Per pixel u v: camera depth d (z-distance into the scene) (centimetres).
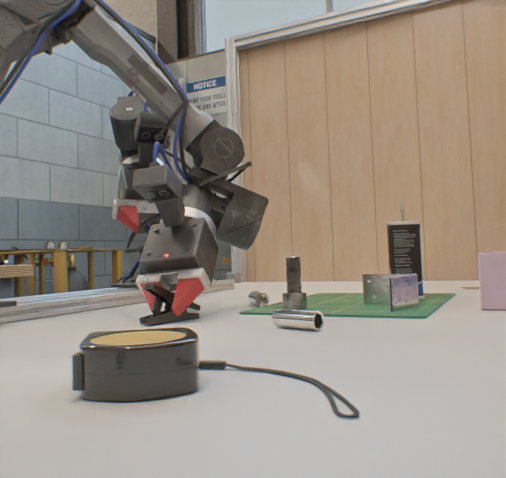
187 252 59.8
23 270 170.7
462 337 43.1
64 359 39.4
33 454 20.2
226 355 38.8
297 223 135.0
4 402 27.9
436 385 28.4
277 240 137.3
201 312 68.9
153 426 23.1
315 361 35.6
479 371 31.2
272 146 139.0
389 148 125.0
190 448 20.3
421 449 19.4
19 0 62.4
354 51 129.8
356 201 128.2
